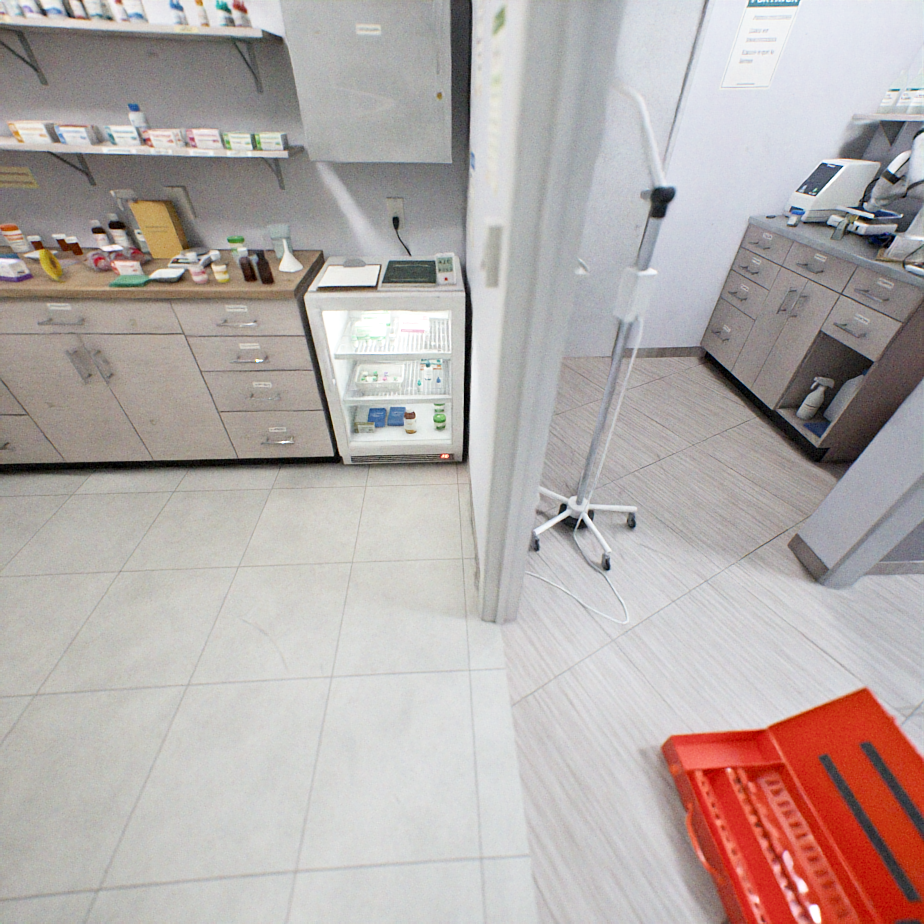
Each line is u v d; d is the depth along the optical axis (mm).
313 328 1667
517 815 1138
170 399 1856
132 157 1751
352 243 1980
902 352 1852
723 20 2051
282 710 1325
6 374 1752
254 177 1806
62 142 1544
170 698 1352
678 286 2827
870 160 2384
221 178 1804
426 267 1807
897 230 2249
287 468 2181
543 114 632
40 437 1952
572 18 563
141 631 1518
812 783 1104
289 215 1898
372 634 1510
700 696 1366
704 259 2727
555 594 1637
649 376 2936
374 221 1926
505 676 1404
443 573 1705
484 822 1127
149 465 2170
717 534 1872
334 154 1574
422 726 1293
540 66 599
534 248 747
